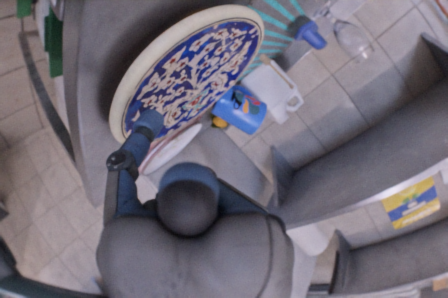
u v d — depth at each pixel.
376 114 0.506
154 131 0.153
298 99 0.493
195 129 0.561
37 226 0.691
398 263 0.527
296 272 0.704
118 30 0.094
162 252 0.051
